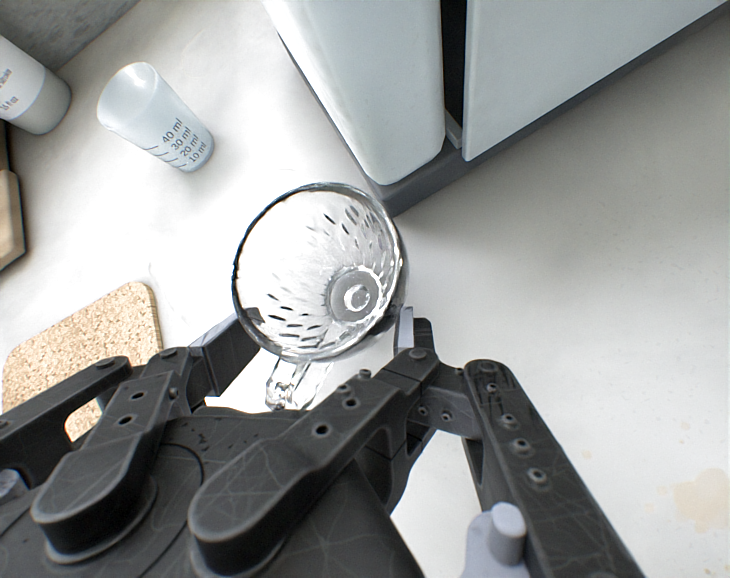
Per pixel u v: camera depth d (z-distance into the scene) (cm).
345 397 6.8
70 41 35.8
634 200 16.1
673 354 14.3
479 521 5.3
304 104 24.0
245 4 28.7
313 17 8.3
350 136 13.3
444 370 9.1
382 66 10.1
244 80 26.5
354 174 21.3
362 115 11.5
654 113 16.7
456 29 17.9
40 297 27.9
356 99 10.8
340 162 21.8
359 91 10.6
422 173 16.6
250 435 6.7
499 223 17.8
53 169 31.7
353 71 9.9
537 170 17.8
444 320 17.5
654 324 14.7
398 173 15.4
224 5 29.5
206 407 7.9
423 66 10.8
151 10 32.9
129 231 26.5
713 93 16.1
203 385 11.0
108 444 5.7
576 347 15.4
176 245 24.6
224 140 25.6
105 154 29.8
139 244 25.8
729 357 13.7
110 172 29.0
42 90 31.1
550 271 16.5
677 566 12.8
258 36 27.2
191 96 28.0
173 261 24.3
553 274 16.4
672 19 13.4
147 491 5.5
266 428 6.9
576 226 16.6
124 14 35.9
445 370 9.1
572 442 14.6
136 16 33.5
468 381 7.7
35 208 31.1
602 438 14.4
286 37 15.8
